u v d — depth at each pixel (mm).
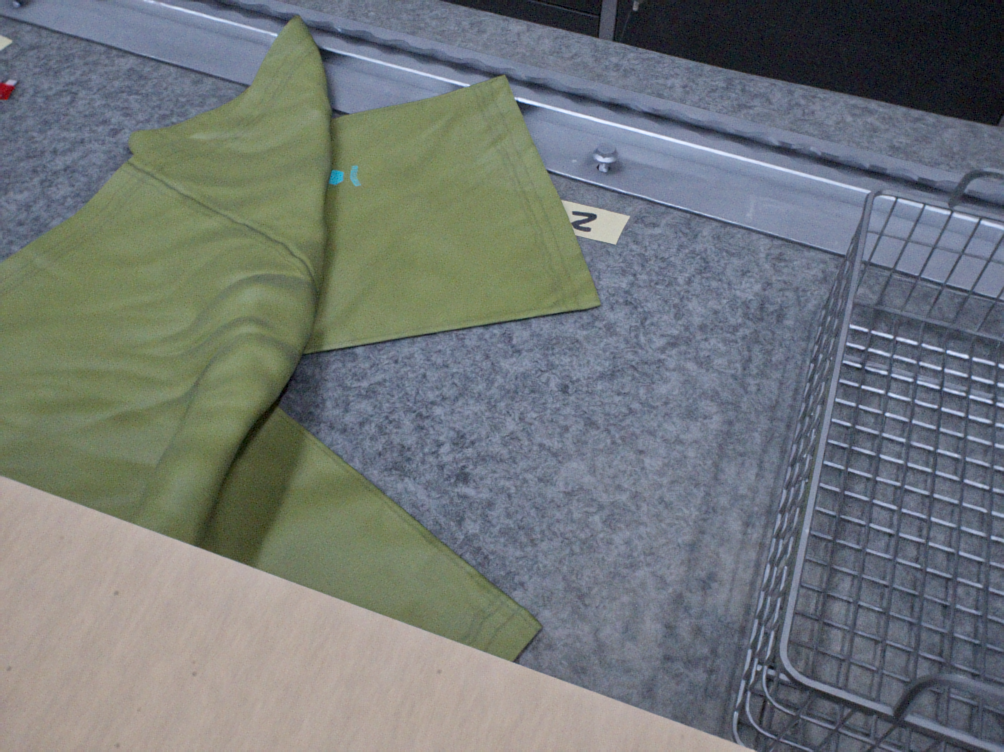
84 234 459
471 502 363
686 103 539
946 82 1347
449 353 413
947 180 473
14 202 478
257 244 424
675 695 314
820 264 452
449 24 593
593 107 513
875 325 425
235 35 575
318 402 395
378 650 127
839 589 340
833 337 352
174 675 126
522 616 330
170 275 434
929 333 422
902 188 485
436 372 406
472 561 346
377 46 571
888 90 1394
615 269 448
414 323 421
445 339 418
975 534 355
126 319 422
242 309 387
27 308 426
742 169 489
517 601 336
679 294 438
